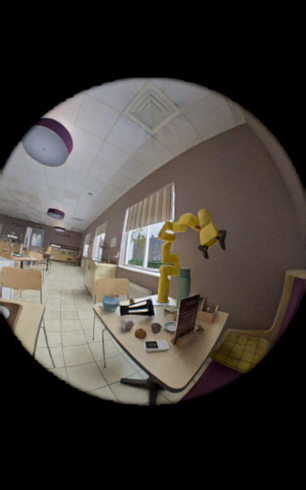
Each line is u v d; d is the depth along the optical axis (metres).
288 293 0.392
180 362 0.242
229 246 0.915
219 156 1.071
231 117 0.738
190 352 0.288
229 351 0.381
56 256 7.615
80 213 4.863
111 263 2.764
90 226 6.621
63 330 0.944
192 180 1.372
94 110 0.842
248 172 0.799
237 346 0.403
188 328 0.390
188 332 0.389
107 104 0.791
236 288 0.784
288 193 0.494
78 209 4.388
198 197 1.269
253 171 0.755
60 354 0.574
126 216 2.744
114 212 3.444
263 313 0.539
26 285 0.656
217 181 1.086
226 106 0.619
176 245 1.411
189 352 0.289
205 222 0.522
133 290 1.769
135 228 2.305
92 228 5.905
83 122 0.994
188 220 0.612
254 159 0.730
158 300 0.844
